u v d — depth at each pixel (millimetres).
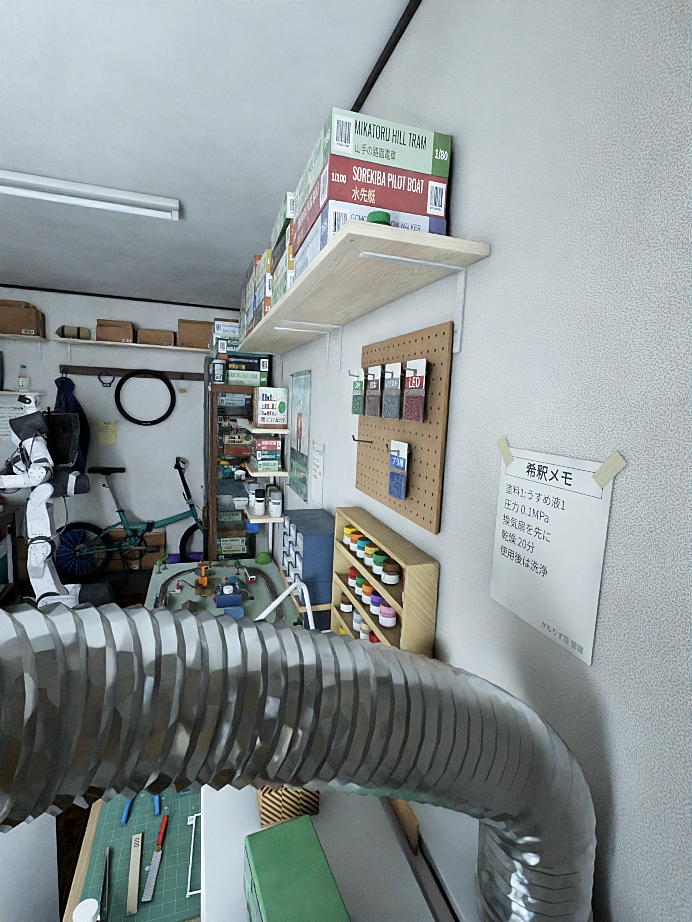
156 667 246
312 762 286
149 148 1478
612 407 469
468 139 719
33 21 986
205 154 1499
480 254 660
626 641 453
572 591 515
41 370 3702
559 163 538
